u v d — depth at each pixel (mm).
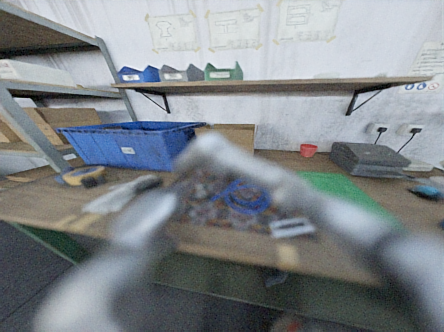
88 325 95
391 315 480
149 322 548
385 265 89
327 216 140
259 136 911
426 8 525
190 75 593
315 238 290
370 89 592
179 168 255
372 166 535
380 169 537
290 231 301
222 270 610
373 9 546
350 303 509
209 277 584
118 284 112
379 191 462
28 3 715
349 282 571
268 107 805
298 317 268
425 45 576
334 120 787
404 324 460
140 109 941
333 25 586
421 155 815
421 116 712
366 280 233
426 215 357
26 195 428
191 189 464
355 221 121
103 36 742
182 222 328
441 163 544
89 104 983
